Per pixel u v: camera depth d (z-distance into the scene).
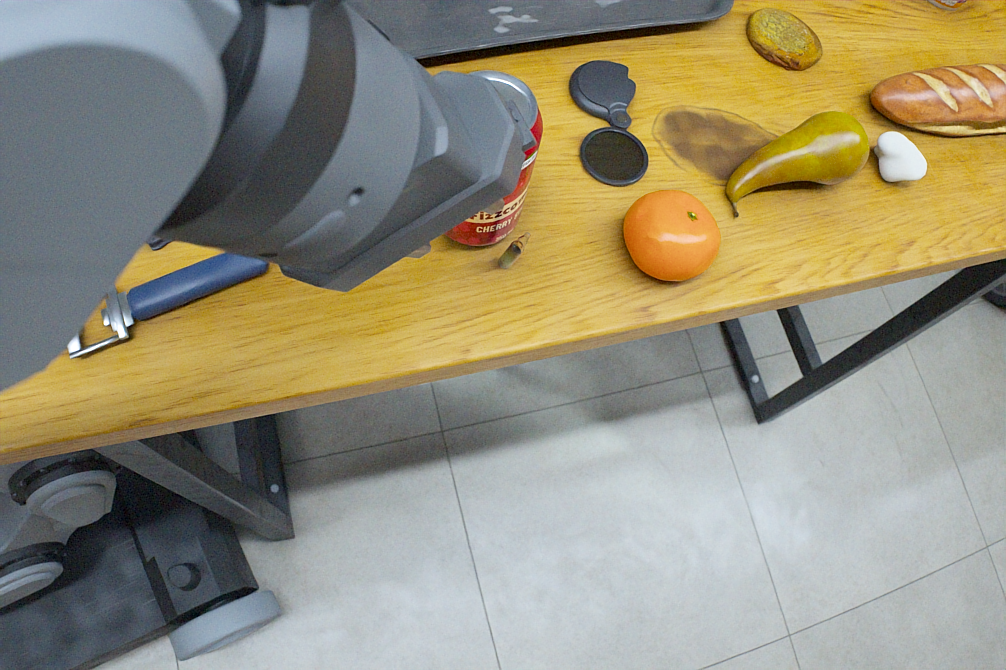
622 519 1.367
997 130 0.610
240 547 1.178
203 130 0.113
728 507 1.402
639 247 0.466
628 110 0.558
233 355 0.434
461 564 1.294
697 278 0.500
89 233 0.116
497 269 0.482
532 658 1.238
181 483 0.683
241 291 0.452
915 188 0.571
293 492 1.307
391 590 1.258
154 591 1.037
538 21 0.583
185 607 1.008
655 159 0.540
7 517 0.849
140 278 0.446
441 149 0.230
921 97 0.567
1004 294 1.646
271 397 0.427
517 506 1.353
